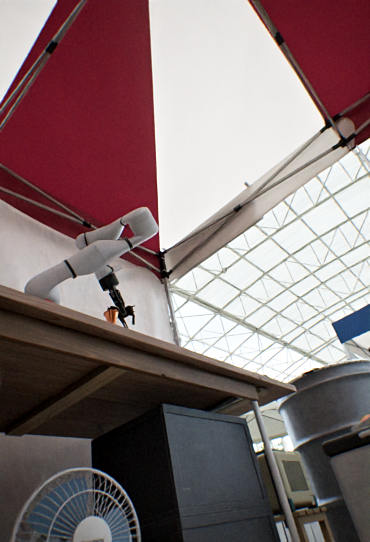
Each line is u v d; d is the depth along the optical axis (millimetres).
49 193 2402
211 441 1144
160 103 2461
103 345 897
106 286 1478
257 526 1098
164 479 966
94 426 1426
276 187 2502
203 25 2171
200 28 2182
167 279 2898
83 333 868
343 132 2284
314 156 2381
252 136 2470
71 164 2361
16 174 2189
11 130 2113
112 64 2192
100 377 1035
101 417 1361
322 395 1893
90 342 870
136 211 1302
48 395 1117
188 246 2899
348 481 1204
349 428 1762
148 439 1054
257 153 2537
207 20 2155
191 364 1139
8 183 2187
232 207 2724
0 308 735
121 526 714
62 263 1240
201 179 2680
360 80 2238
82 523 668
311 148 2420
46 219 2314
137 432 1092
